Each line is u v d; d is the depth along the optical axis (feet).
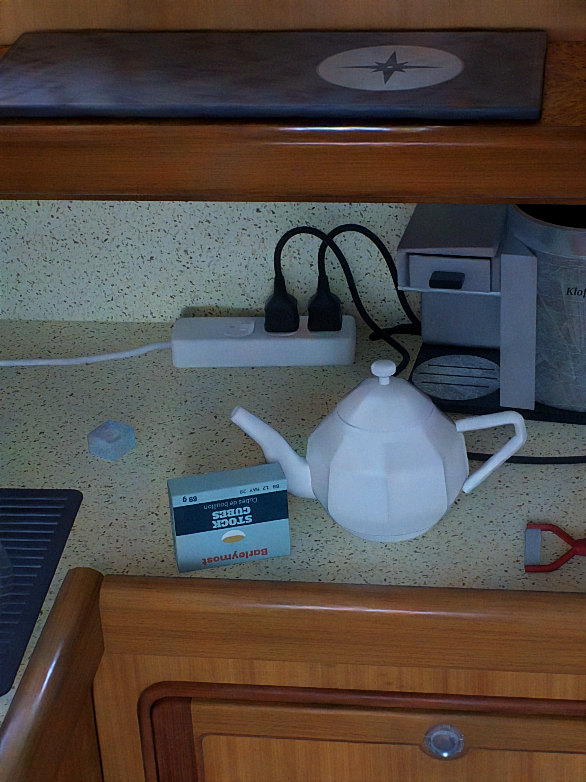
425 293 5.293
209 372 5.400
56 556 4.563
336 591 4.241
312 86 4.734
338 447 4.442
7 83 4.877
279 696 4.420
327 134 4.483
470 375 5.204
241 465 4.920
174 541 4.476
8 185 4.656
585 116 4.569
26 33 5.260
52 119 4.745
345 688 4.407
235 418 4.513
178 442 5.046
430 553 4.503
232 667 4.423
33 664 4.057
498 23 5.104
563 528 4.572
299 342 5.359
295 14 5.173
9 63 5.026
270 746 4.504
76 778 4.401
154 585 4.299
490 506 4.678
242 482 4.406
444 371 5.233
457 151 4.440
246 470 4.455
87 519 4.720
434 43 4.994
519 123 4.549
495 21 5.102
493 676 4.326
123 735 4.581
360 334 5.568
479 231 4.913
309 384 5.303
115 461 4.972
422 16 5.124
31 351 5.578
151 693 4.474
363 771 4.503
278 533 4.484
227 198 4.664
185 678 4.460
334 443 4.457
